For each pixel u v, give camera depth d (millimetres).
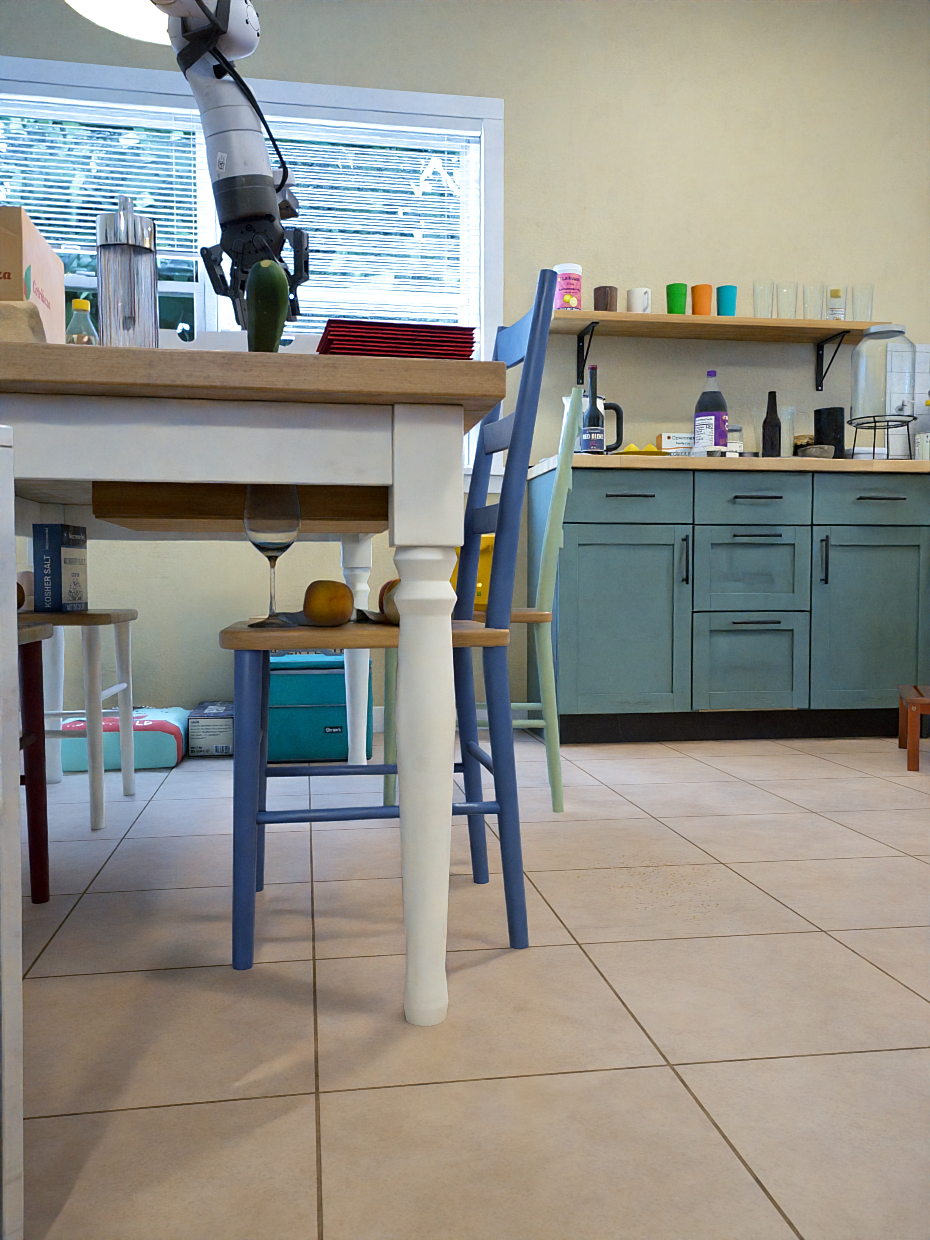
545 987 1330
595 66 3625
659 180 3679
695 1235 832
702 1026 1216
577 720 3343
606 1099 1045
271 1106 1032
